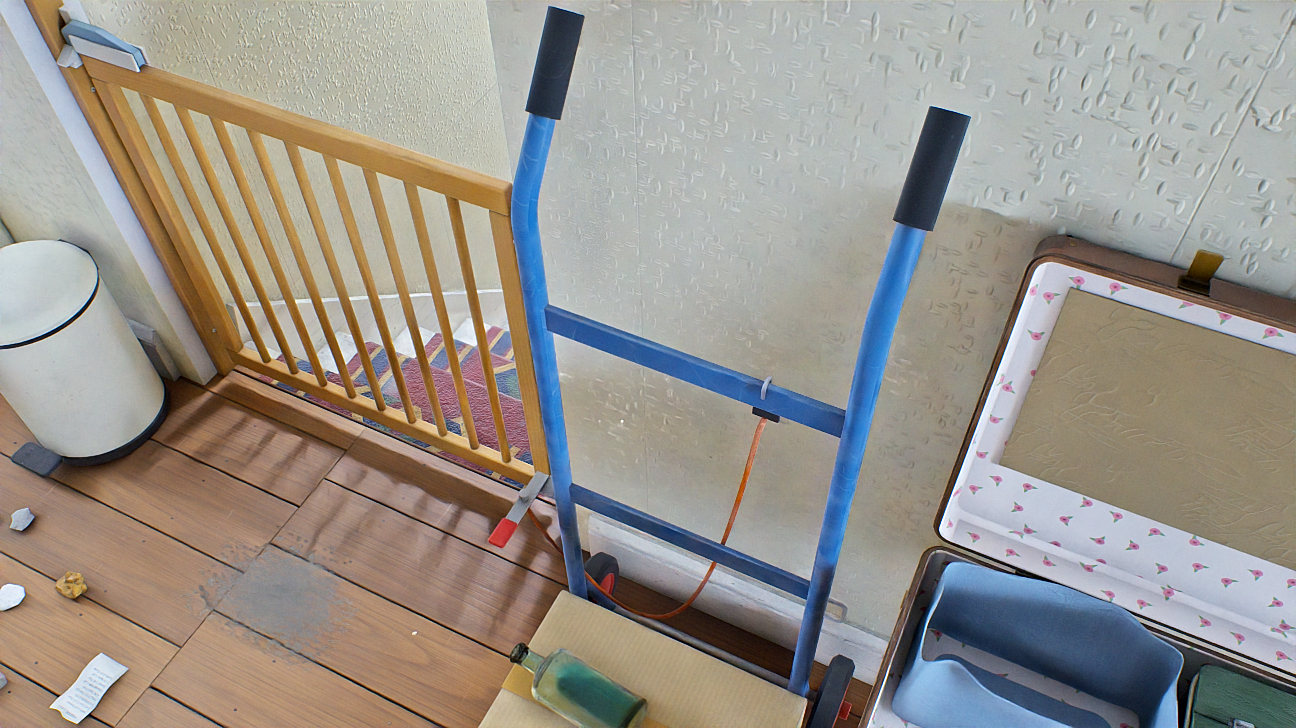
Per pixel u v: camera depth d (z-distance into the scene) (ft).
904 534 4.507
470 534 6.135
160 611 5.820
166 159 6.077
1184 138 2.697
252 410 6.787
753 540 5.117
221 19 6.103
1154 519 3.448
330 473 6.428
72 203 5.864
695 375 3.259
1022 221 3.100
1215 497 3.298
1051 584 3.579
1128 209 2.914
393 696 5.487
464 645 5.674
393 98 7.865
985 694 3.374
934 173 2.592
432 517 6.214
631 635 4.705
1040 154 2.916
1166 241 2.932
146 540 6.122
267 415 6.735
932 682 3.495
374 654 5.643
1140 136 2.747
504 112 3.768
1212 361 3.040
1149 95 2.658
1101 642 3.624
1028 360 3.324
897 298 2.697
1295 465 3.114
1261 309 2.797
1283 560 3.321
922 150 2.602
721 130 3.373
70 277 5.815
